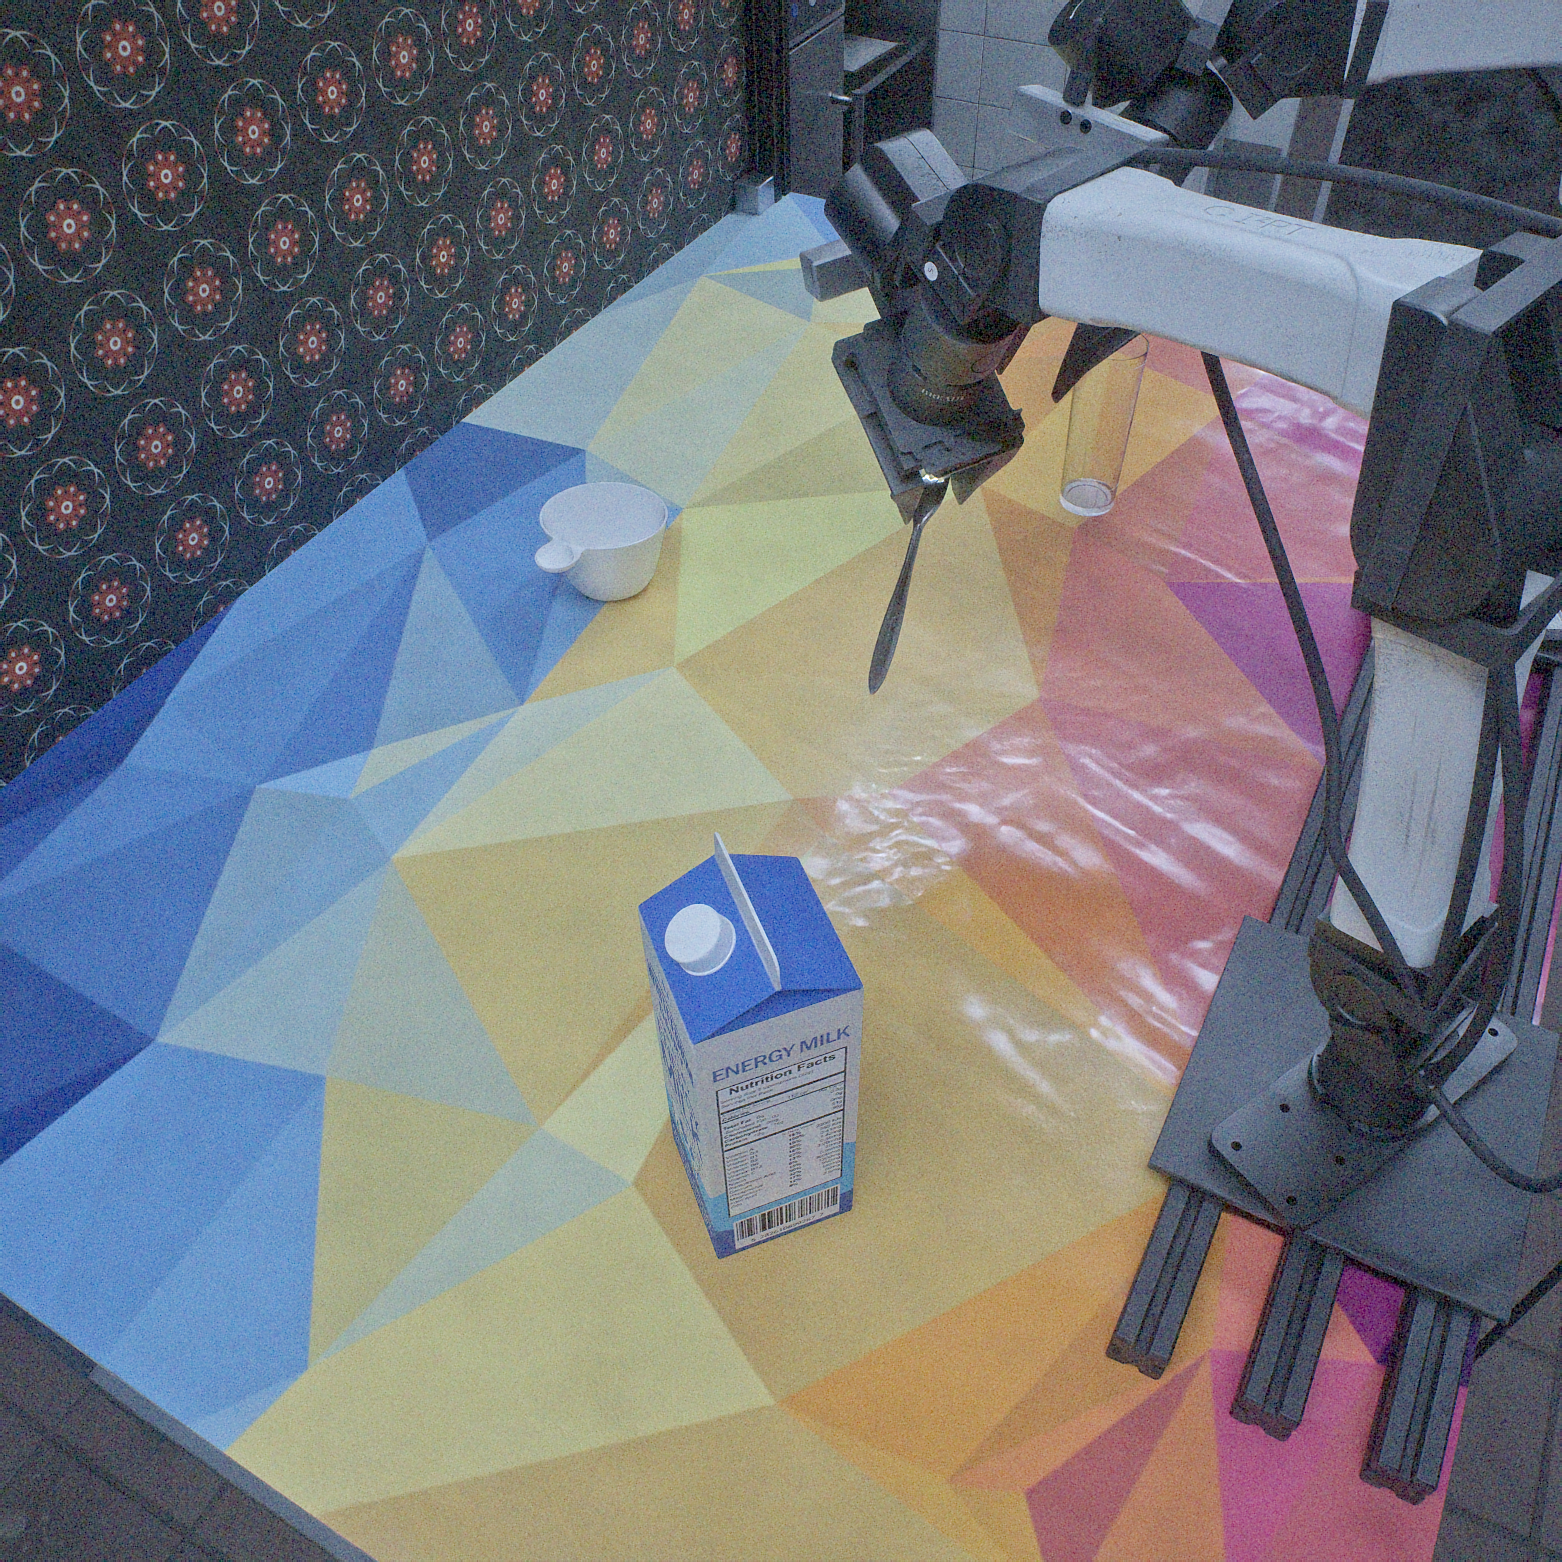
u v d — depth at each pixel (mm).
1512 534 491
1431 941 628
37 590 966
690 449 1290
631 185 1448
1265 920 893
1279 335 538
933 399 750
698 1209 761
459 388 1313
